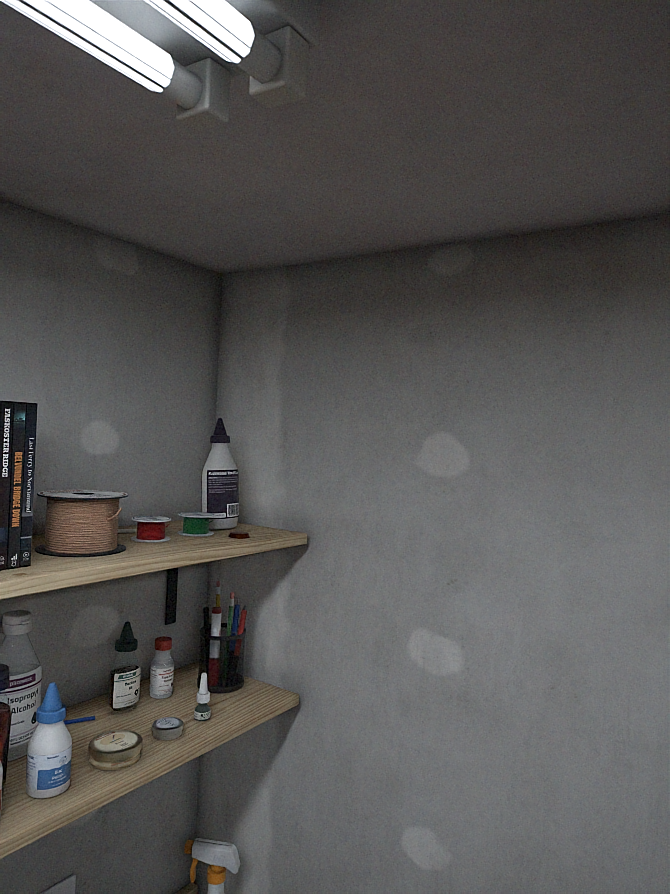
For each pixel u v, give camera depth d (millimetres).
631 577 843
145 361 1119
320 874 1111
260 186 803
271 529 1138
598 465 868
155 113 630
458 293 985
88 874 1076
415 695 1015
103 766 839
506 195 791
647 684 830
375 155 698
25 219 930
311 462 1135
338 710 1095
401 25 477
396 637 1035
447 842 981
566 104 575
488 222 890
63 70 562
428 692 1002
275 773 1169
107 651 1085
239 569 1225
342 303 1103
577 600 880
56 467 990
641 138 630
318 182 781
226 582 1244
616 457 855
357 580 1078
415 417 1022
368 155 699
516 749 924
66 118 650
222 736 963
